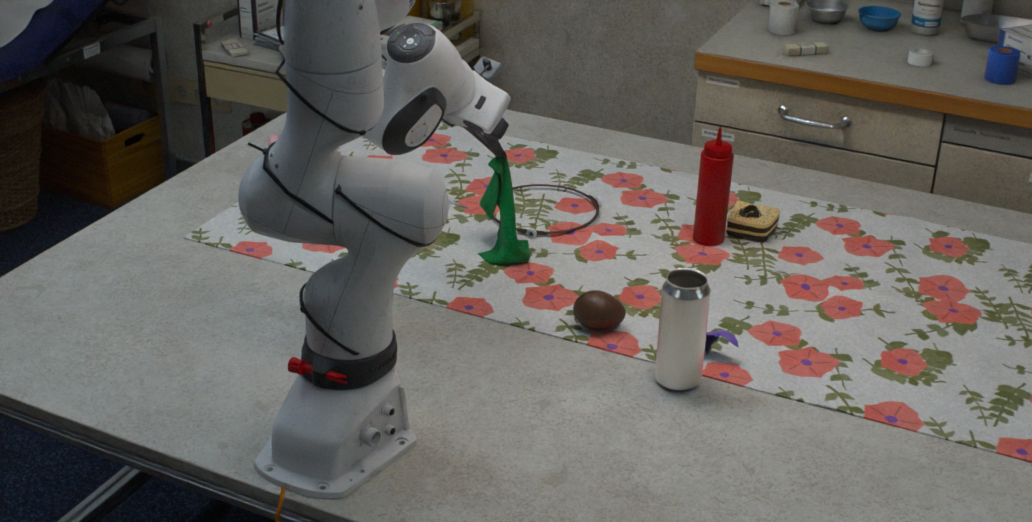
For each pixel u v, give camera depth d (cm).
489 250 217.4
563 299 203.7
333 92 143.5
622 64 334.4
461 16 336.7
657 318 199.0
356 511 157.0
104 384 180.1
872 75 249.9
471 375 184.5
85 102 392.3
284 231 154.2
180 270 210.1
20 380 180.3
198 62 330.0
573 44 338.1
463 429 172.8
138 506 269.1
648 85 333.7
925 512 158.8
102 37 355.1
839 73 250.4
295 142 148.5
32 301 200.0
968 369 187.6
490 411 176.6
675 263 214.8
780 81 254.4
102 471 279.2
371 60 144.3
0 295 201.5
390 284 159.5
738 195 239.4
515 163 249.7
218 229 222.7
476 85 187.3
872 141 253.7
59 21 337.4
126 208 230.1
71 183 398.1
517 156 252.8
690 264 214.5
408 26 177.5
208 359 186.5
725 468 166.3
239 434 170.5
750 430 173.8
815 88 251.9
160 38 373.5
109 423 171.8
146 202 232.4
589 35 335.0
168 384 180.5
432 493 160.5
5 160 367.0
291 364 162.0
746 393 181.8
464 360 187.9
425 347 190.8
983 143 244.3
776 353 190.7
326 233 153.7
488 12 344.9
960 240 224.9
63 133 390.5
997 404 179.6
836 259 217.6
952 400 180.4
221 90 330.7
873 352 191.3
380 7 160.2
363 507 157.7
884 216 232.8
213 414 174.4
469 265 212.9
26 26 336.9
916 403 179.6
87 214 391.1
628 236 222.9
